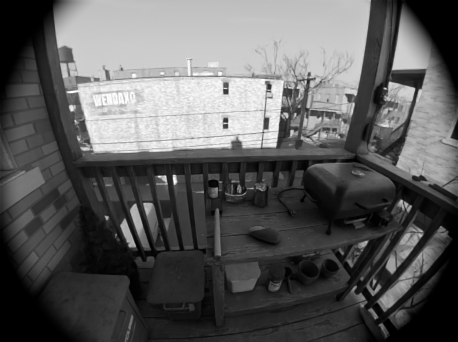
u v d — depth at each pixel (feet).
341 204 2.116
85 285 2.114
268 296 3.229
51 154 2.684
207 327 3.203
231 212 2.905
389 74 2.892
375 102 3.131
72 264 2.946
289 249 2.179
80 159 3.057
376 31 2.706
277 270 3.196
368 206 2.006
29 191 2.076
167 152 3.480
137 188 3.497
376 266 3.077
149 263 4.642
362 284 3.385
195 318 3.205
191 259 3.383
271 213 2.907
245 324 3.277
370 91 3.122
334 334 2.929
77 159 3.055
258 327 3.212
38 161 2.382
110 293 2.079
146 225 3.910
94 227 2.732
